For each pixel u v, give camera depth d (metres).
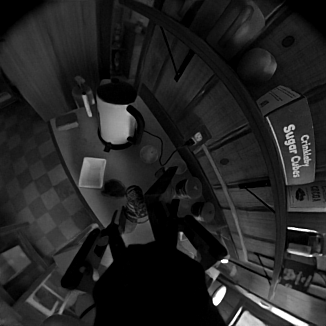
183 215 0.474
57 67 0.325
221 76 0.079
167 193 0.166
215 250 0.063
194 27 0.101
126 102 0.188
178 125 0.419
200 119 0.319
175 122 0.422
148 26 0.139
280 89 0.062
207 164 0.424
